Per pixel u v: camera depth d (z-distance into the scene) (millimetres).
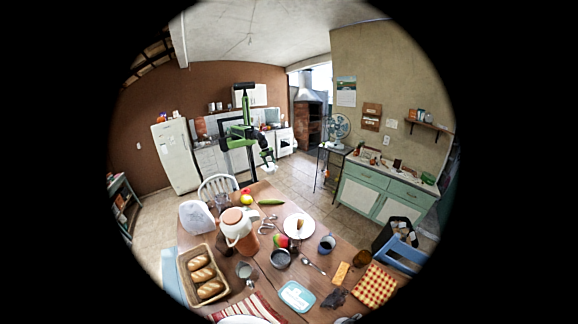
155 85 1198
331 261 401
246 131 937
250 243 412
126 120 956
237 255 447
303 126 3543
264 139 844
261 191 933
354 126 1406
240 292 275
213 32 886
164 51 833
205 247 418
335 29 962
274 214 714
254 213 427
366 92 1109
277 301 251
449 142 427
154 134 1185
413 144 821
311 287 300
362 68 1009
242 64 2198
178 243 425
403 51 514
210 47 1247
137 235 727
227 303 215
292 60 2394
